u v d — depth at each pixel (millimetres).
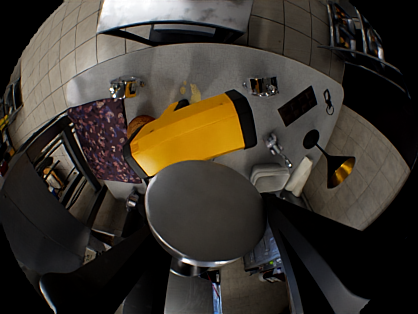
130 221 537
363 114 541
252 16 497
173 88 256
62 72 520
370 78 296
